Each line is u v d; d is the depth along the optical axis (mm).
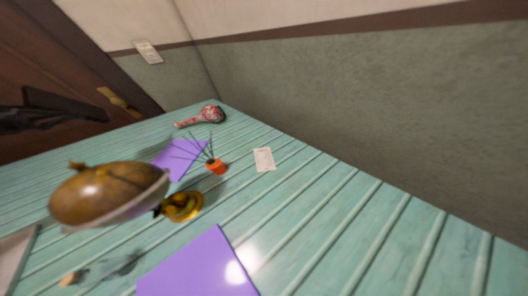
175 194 325
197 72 892
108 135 678
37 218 360
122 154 542
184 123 627
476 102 223
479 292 194
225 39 560
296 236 269
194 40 753
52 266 273
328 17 281
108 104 787
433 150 311
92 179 162
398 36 233
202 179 403
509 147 230
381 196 311
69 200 148
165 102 892
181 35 730
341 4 255
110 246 290
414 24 213
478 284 199
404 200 299
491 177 273
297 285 218
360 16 248
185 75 862
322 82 389
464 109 237
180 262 249
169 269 243
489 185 284
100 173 165
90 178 163
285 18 341
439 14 193
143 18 616
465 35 190
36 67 574
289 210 308
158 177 211
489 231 346
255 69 557
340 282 215
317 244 255
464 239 239
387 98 305
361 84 323
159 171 222
